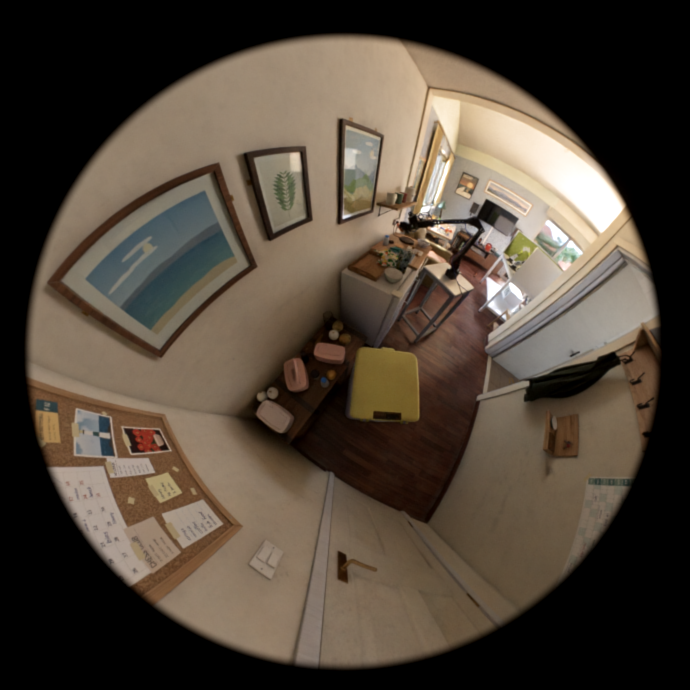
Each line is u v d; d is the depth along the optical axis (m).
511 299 1.977
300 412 1.010
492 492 0.601
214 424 0.633
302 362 1.086
